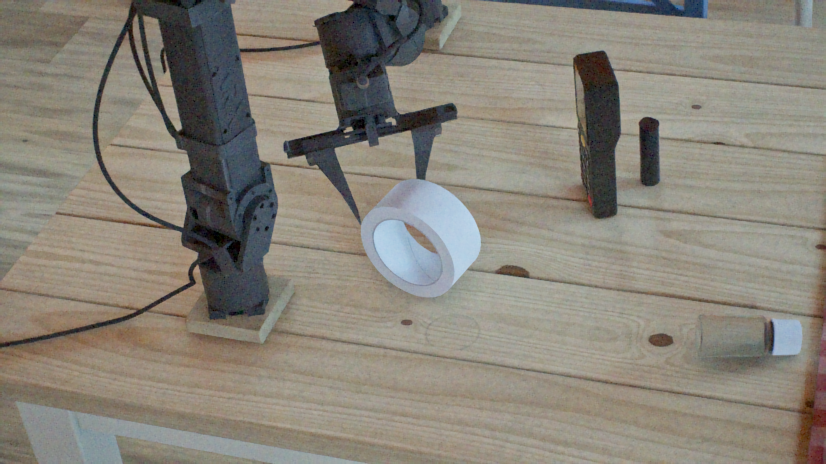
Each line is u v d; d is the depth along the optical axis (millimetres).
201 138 1491
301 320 1607
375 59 1484
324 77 1945
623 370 1505
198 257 1578
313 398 1519
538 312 1579
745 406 1453
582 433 1449
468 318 1583
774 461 1399
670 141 1772
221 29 1432
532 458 1432
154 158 1850
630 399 1475
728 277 1589
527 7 2019
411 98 1891
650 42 1928
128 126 1907
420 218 1546
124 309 1649
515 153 1785
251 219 1528
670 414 1455
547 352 1534
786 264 1595
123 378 1569
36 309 1664
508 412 1478
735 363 1497
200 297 1623
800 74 1844
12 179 3166
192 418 1525
